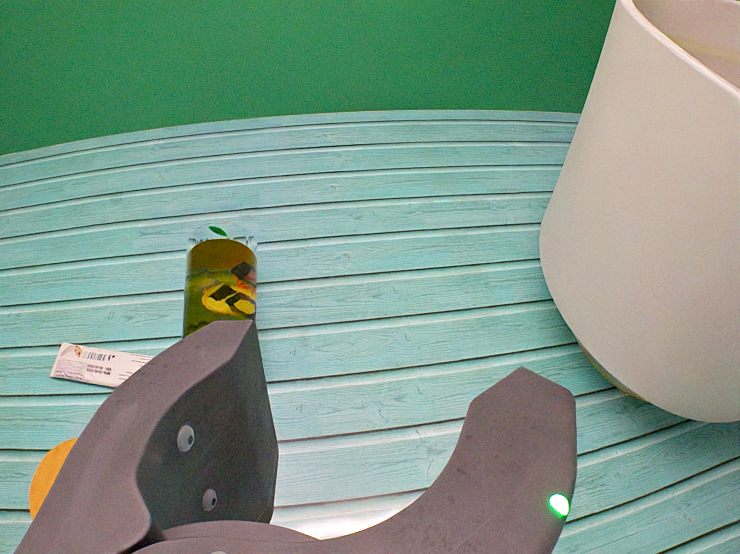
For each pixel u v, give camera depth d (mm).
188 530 84
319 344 516
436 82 784
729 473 422
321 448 444
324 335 524
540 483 81
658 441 452
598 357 413
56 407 442
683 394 359
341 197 665
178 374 110
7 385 450
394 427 461
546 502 77
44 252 577
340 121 786
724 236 264
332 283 570
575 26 719
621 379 399
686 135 262
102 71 657
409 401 479
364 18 678
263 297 551
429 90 794
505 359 515
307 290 561
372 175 699
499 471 84
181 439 101
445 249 613
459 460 86
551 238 462
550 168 741
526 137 793
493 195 687
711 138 245
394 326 536
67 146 730
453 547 69
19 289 535
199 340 128
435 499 77
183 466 104
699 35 421
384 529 72
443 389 490
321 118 789
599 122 356
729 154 238
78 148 726
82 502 73
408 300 560
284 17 657
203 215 631
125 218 622
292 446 443
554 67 782
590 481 426
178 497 100
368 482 425
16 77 619
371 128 777
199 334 132
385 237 621
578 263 409
